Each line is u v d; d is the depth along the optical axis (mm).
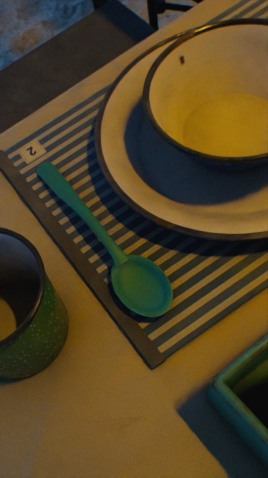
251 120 372
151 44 441
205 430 298
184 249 346
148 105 337
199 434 298
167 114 366
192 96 382
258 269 330
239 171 360
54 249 371
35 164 403
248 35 358
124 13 875
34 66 863
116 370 323
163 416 306
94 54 849
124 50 838
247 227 323
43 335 292
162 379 315
